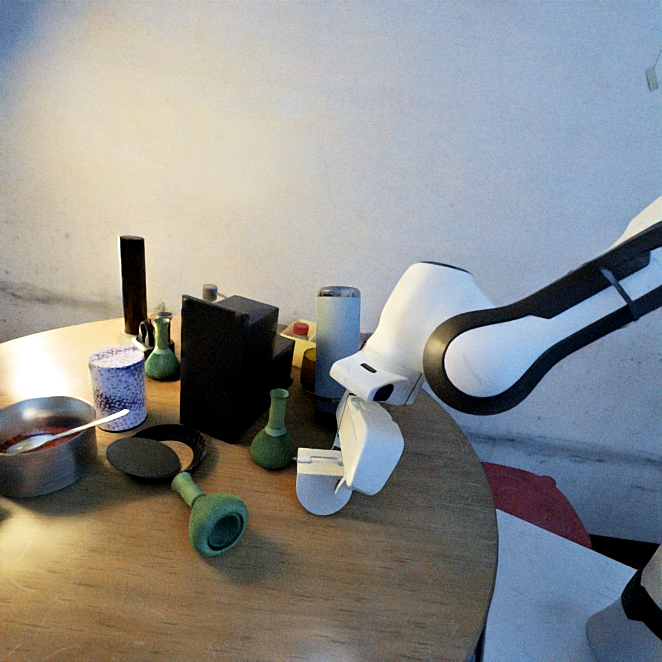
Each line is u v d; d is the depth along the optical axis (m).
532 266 1.046
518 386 0.326
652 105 0.886
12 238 1.080
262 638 0.364
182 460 0.563
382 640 0.377
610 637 0.547
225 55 0.885
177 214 1.033
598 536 1.425
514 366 0.324
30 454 0.440
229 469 0.560
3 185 1.024
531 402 1.216
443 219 1.007
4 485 0.455
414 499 0.556
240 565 0.428
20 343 0.809
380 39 0.860
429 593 0.429
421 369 0.454
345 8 0.841
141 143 0.967
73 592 0.378
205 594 0.394
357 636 0.377
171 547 0.436
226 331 0.537
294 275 1.086
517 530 0.754
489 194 0.978
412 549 0.478
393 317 0.452
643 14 0.822
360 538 0.482
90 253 1.087
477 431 1.270
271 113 0.928
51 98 0.936
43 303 1.156
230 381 0.565
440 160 0.952
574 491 1.353
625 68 0.861
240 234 1.047
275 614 0.386
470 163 0.952
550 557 0.706
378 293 1.096
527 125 0.914
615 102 0.887
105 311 1.157
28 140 0.977
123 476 0.520
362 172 0.971
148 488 0.508
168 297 1.130
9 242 1.085
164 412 0.662
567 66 0.864
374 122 0.926
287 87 0.905
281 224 1.031
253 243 1.055
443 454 0.663
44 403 0.542
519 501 1.003
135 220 1.045
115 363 0.561
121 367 0.557
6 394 0.646
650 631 0.500
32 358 0.762
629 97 0.882
